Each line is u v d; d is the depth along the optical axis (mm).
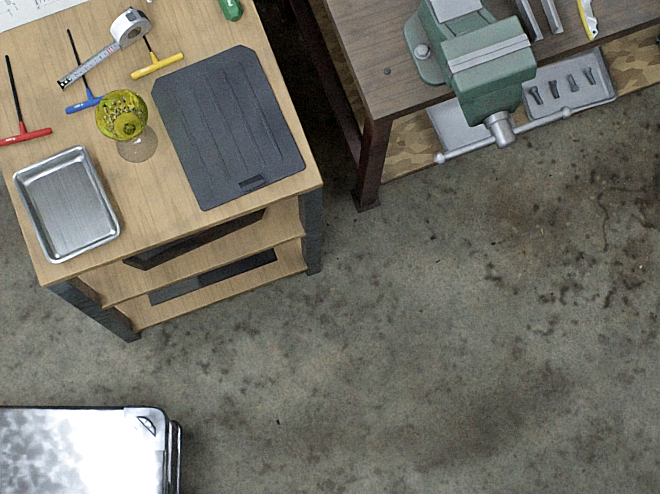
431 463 2632
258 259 2590
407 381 2665
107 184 1860
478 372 2669
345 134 2582
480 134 2562
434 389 2662
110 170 1864
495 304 2697
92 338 2679
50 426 2298
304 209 2016
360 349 2677
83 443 2292
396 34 1886
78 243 1840
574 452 2638
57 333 2681
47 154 1869
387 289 2703
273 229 2216
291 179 1863
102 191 1827
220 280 2581
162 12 1912
